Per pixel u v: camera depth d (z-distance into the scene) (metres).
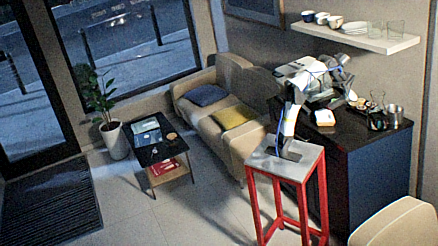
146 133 3.373
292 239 2.393
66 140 4.102
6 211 3.568
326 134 1.981
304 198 1.823
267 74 3.006
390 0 1.784
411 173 2.030
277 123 2.467
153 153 3.035
